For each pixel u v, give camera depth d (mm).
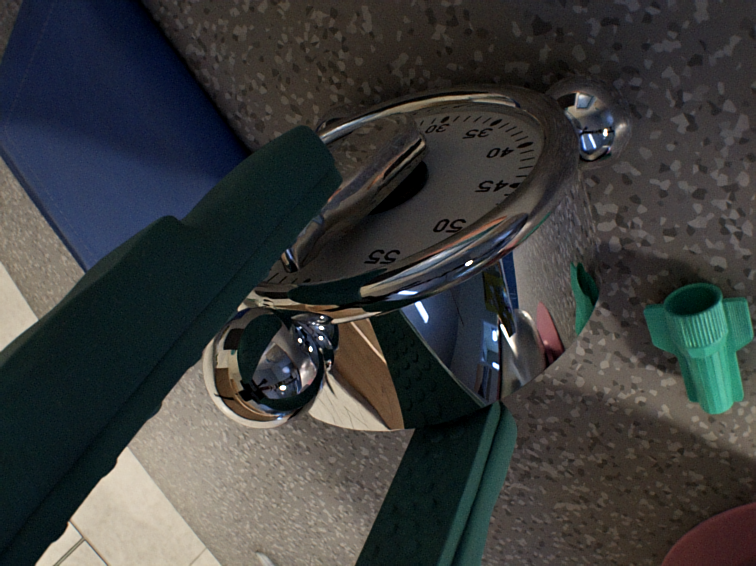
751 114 119
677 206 140
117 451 60
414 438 122
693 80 123
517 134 128
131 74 205
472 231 98
